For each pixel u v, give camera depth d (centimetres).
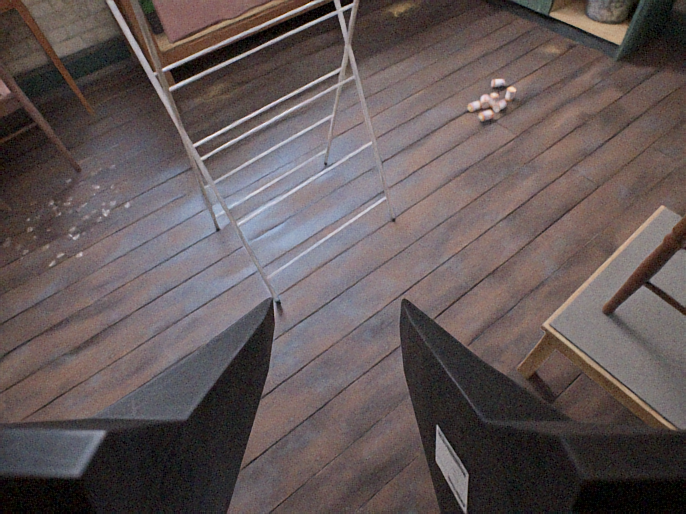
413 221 175.8
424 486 119.5
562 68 231.5
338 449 126.8
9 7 184.6
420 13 277.7
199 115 228.8
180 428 6.8
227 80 246.8
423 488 119.2
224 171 201.4
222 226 181.4
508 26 261.0
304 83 239.4
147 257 174.4
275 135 214.4
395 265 163.8
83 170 209.3
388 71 240.7
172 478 6.6
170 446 6.5
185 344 150.3
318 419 132.3
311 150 206.1
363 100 142.9
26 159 217.8
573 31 243.9
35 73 244.6
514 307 150.0
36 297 166.5
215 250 174.1
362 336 147.6
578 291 113.1
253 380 10.4
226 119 224.9
